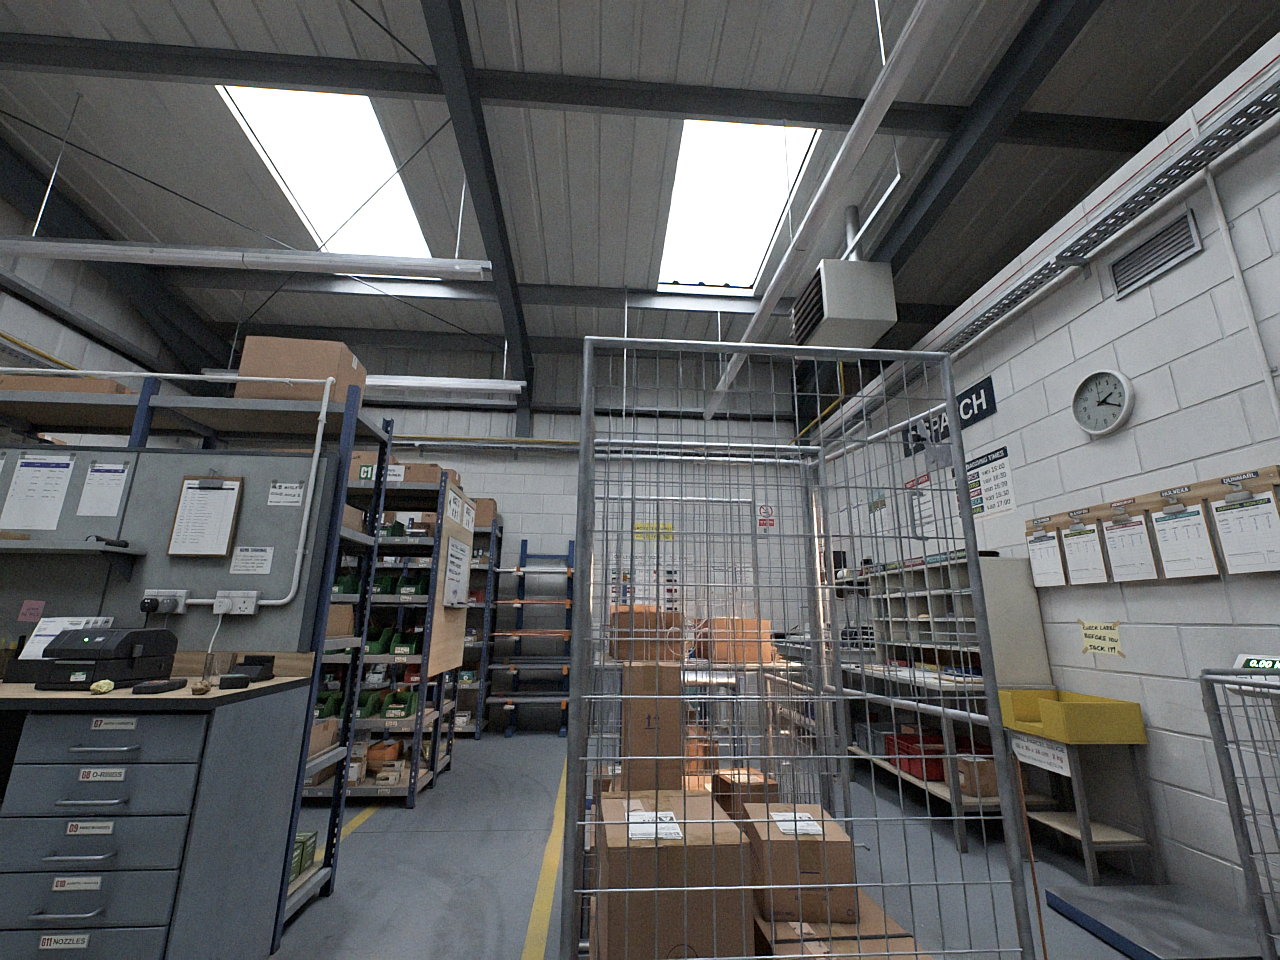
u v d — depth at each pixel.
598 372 6.910
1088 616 2.843
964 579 3.416
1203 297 2.340
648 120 3.983
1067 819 2.682
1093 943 2.027
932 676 3.369
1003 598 3.135
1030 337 3.284
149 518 2.202
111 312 5.215
